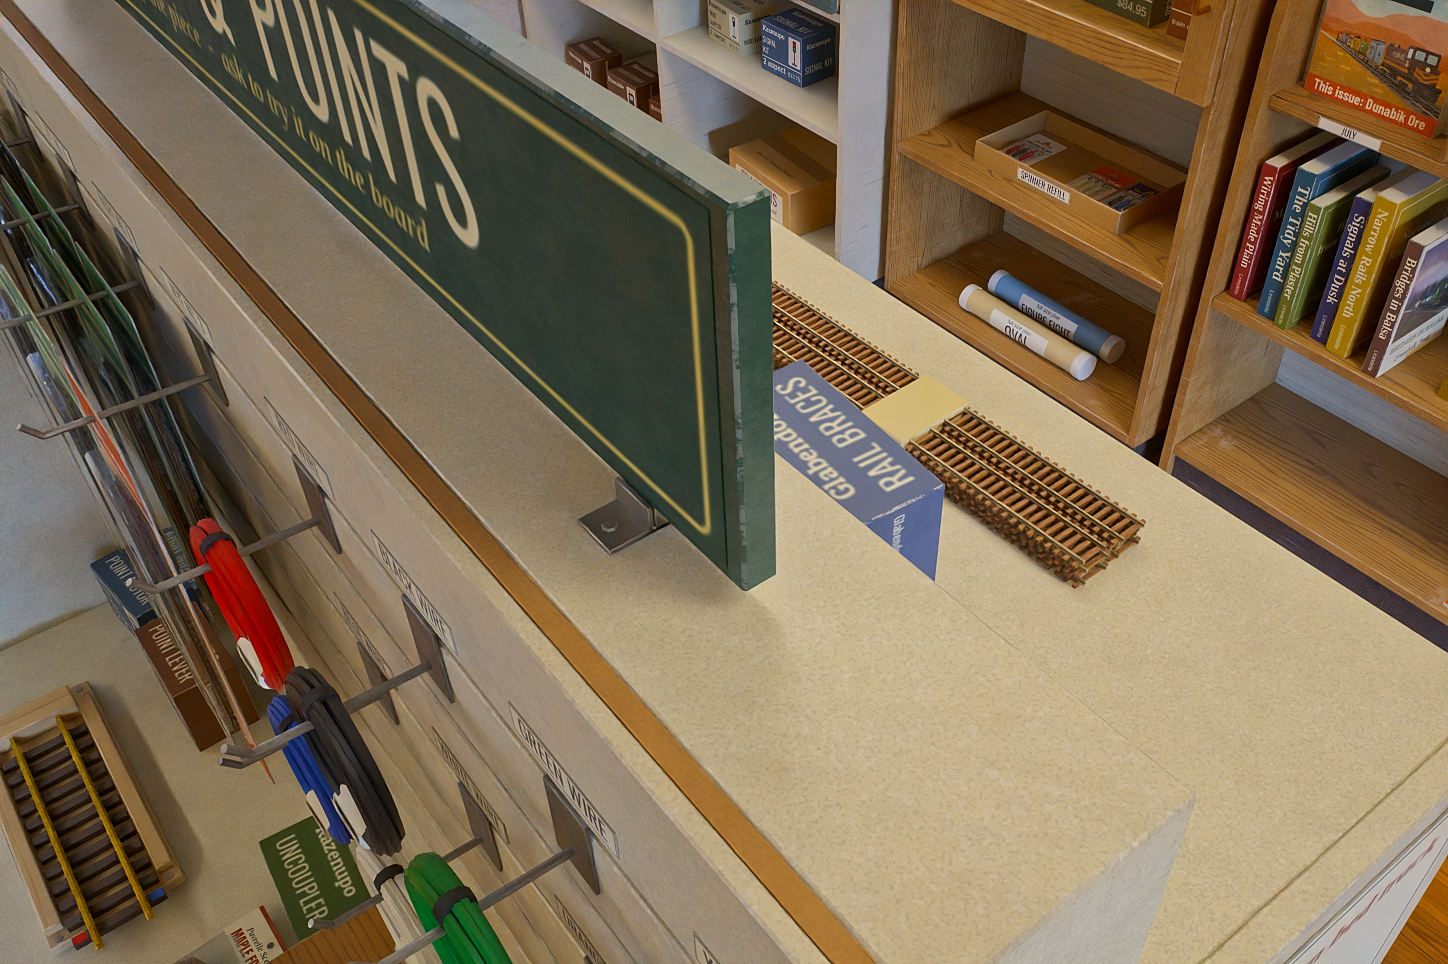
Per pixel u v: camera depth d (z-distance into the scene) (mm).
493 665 530
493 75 452
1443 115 1830
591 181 426
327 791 763
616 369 477
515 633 481
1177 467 2464
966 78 2643
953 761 431
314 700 590
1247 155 2019
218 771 1387
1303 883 590
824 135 2638
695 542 488
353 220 667
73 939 1226
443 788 782
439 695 658
